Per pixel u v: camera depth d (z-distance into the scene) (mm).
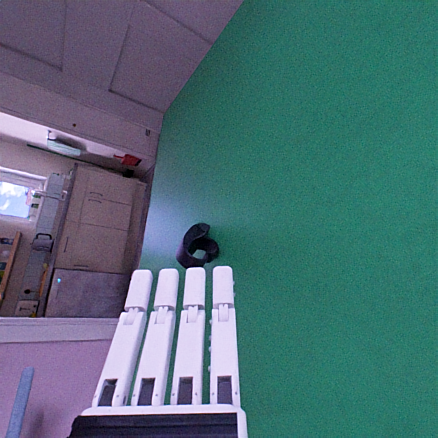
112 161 3553
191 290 176
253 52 324
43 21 878
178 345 149
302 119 225
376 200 156
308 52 236
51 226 3312
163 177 543
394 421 126
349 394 146
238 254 263
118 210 3302
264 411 194
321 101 210
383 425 130
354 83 187
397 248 141
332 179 186
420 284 129
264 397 197
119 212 3304
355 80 187
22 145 3290
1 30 914
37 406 890
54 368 936
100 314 2920
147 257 522
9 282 2980
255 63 314
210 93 417
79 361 980
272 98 269
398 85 159
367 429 135
